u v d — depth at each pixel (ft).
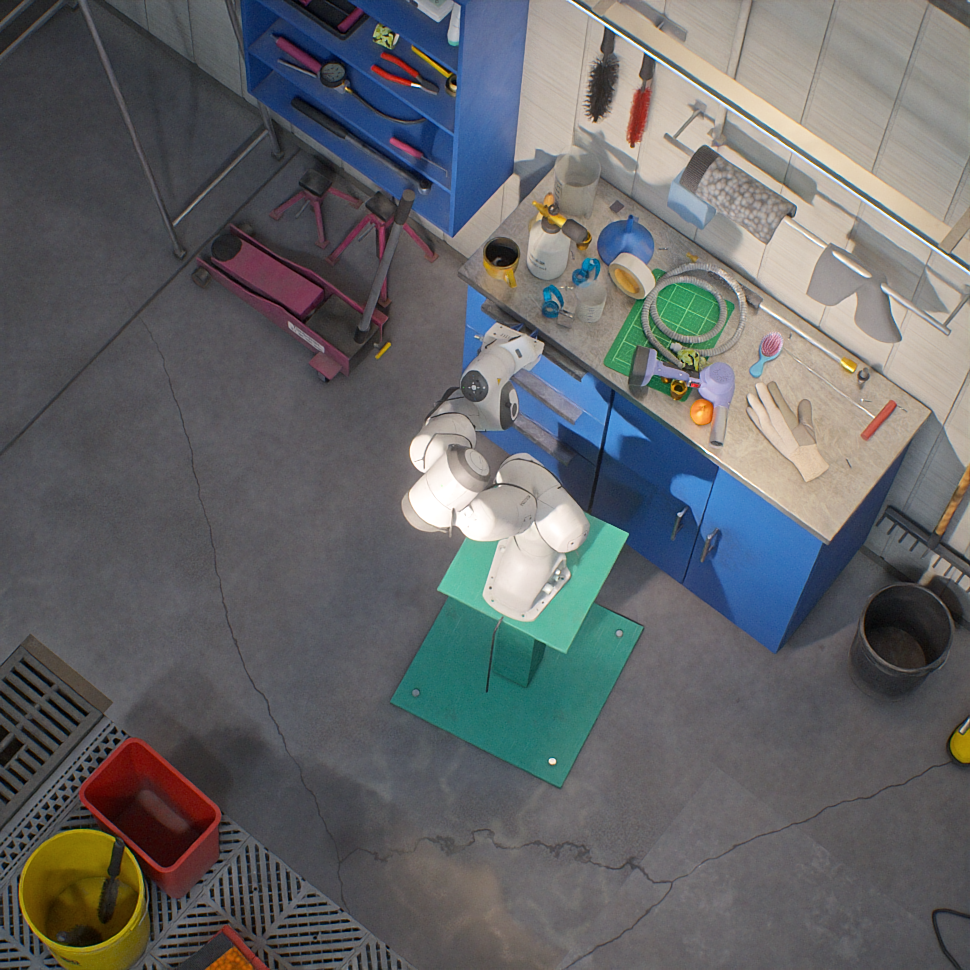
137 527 20.953
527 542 17.723
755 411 18.333
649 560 20.690
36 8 22.208
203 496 21.100
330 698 20.355
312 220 22.318
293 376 21.627
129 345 21.702
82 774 19.991
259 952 19.410
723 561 19.670
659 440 18.784
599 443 19.584
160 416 21.413
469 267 18.845
